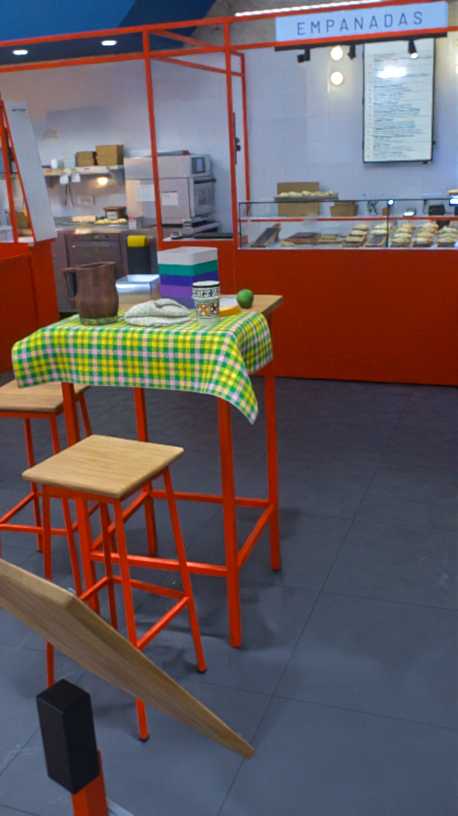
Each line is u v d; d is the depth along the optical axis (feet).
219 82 22.887
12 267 18.655
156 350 7.385
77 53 23.078
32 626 2.626
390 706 7.427
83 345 7.601
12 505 12.132
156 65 23.340
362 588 9.428
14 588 1.954
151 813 6.340
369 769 6.685
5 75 25.045
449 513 11.205
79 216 25.662
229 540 7.998
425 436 14.148
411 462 13.040
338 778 6.606
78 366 7.672
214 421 15.446
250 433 14.708
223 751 6.969
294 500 11.854
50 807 6.440
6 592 2.145
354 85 21.692
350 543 10.503
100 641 1.907
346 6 15.215
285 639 8.523
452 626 8.603
